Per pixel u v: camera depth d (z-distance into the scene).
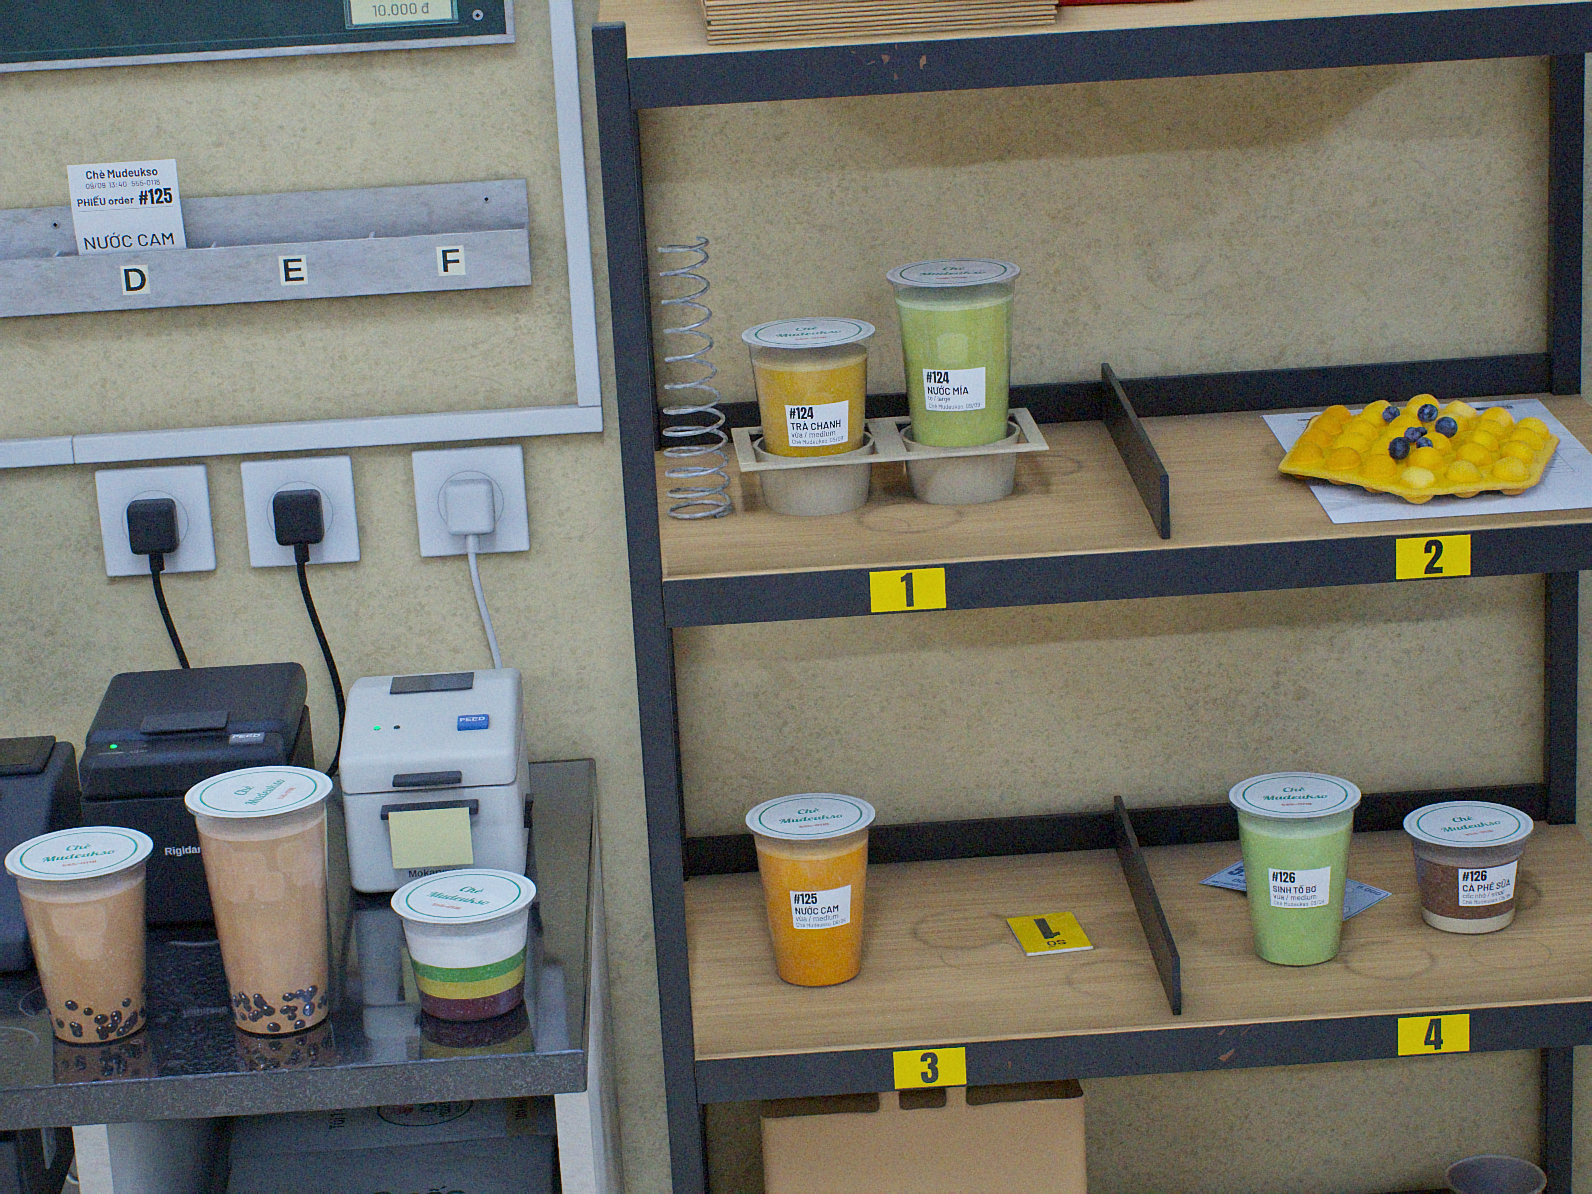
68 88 2.646
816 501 2.523
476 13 2.623
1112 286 2.725
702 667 2.799
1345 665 2.822
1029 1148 2.651
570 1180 2.326
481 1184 2.615
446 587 2.771
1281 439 2.654
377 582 2.767
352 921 2.514
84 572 2.755
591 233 2.695
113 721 2.536
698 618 2.407
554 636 2.787
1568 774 2.830
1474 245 2.728
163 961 2.462
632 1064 2.895
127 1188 2.376
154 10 2.614
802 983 2.611
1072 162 2.695
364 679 2.654
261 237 2.679
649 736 2.431
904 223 2.703
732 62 2.299
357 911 2.531
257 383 2.717
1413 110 2.695
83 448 2.710
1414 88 2.690
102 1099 2.280
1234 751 2.839
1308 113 2.692
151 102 2.652
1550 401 2.723
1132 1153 2.938
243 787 2.322
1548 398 2.731
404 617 2.777
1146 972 2.606
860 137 2.683
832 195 2.695
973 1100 2.776
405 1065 2.283
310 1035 2.330
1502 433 2.556
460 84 2.658
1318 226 2.718
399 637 2.781
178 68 2.645
